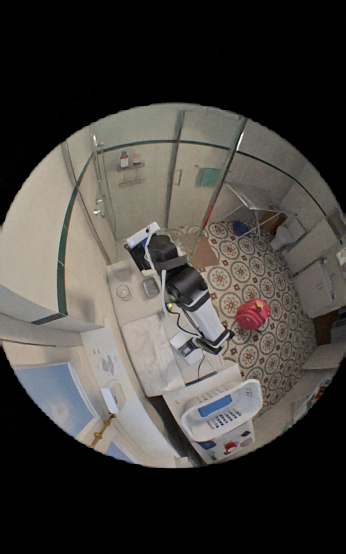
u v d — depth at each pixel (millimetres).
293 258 2091
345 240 816
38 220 185
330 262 1352
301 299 2007
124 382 506
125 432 375
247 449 593
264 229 2558
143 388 723
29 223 149
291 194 1698
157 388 701
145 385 716
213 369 810
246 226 2311
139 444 354
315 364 1302
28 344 187
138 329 829
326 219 1024
